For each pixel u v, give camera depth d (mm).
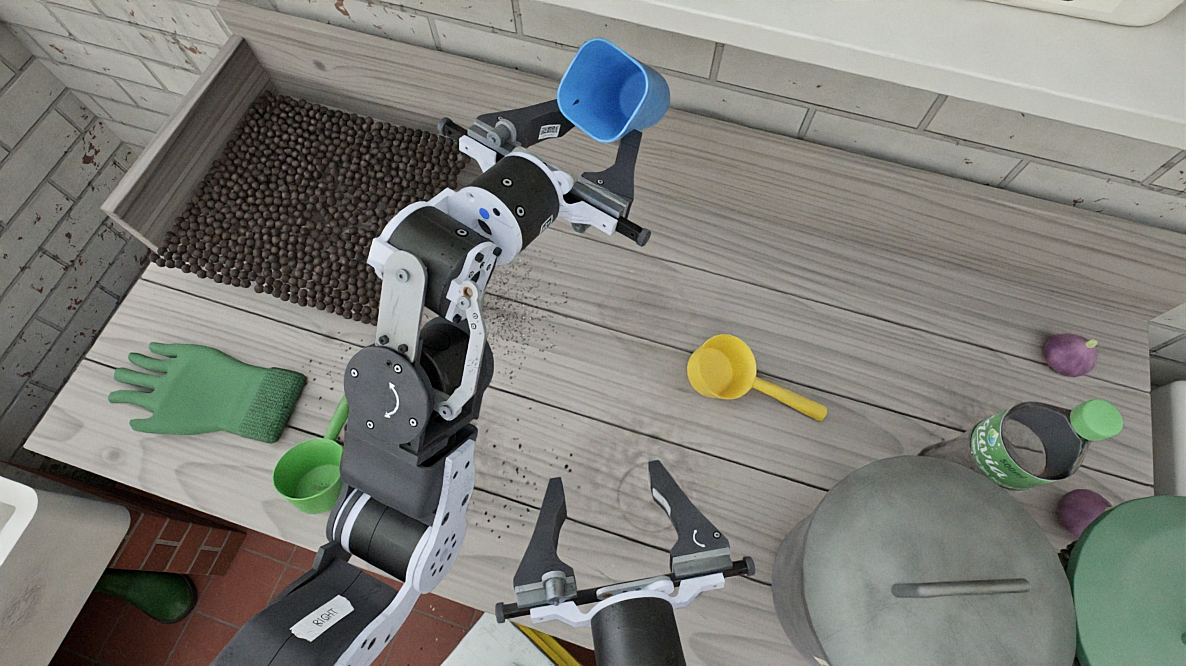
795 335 759
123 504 1189
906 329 763
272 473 690
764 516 674
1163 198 649
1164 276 693
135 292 778
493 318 767
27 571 927
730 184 780
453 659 977
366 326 762
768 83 673
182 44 939
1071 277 740
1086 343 698
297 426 712
